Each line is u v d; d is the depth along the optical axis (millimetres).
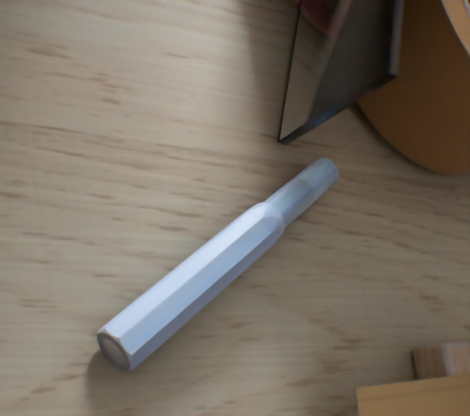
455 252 266
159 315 177
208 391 192
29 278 175
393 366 232
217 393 194
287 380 207
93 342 179
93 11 210
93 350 178
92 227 188
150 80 213
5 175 180
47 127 190
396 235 251
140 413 180
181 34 225
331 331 222
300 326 216
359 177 250
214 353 197
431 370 229
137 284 190
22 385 166
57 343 174
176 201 205
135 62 212
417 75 231
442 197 272
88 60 203
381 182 255
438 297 253
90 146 195
